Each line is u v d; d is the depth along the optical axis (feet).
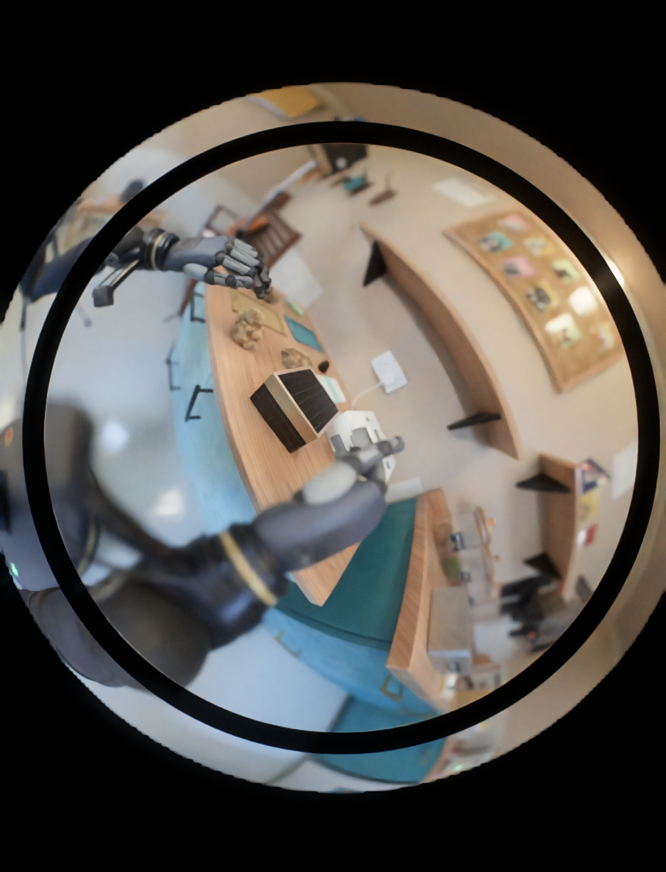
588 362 0.658
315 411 0.903
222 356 0.758
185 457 1.705
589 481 0.623
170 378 1.361
